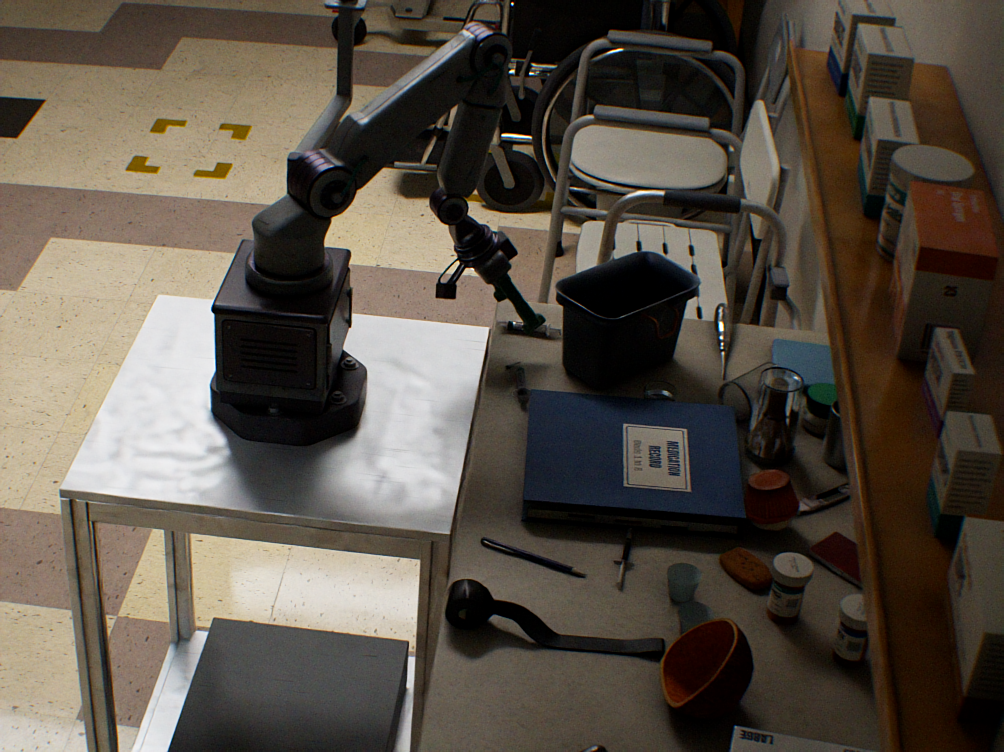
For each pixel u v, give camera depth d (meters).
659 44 4.346
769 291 3.326
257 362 2.422
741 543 2.277
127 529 3.696
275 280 2.393
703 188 4.168
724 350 2.651
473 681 2.038
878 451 1.583
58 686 3.286
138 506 2.377
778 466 2.426
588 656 2.082
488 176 4.911
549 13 4.601
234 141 5.298
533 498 2.278
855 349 1.732
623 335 2.524
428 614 2.423
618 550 2.255
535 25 4.625
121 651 3.377
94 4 6.241
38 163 5.131
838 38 2.284
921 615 1.391
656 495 2.295
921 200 1.730
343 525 2.348
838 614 2.058
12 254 4.665
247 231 4.818
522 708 2.004
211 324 2.749
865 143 2.026
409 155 4.952
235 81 5.683
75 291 4.512
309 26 6.116
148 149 5.232
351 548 2.371
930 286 1.668
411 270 4.672
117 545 3.649
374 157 2.384
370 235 4.826
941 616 1.390
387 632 3.461
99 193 4.979
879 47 2.108
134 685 3.299
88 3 6.249
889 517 1.500
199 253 4.704
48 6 6.216
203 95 5.580
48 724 3.199
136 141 5.276
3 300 4.461
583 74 4.443
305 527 2.361
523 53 4.675
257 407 2.480
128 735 3.187
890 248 1.880
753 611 2.163
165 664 3.150
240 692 2.937
